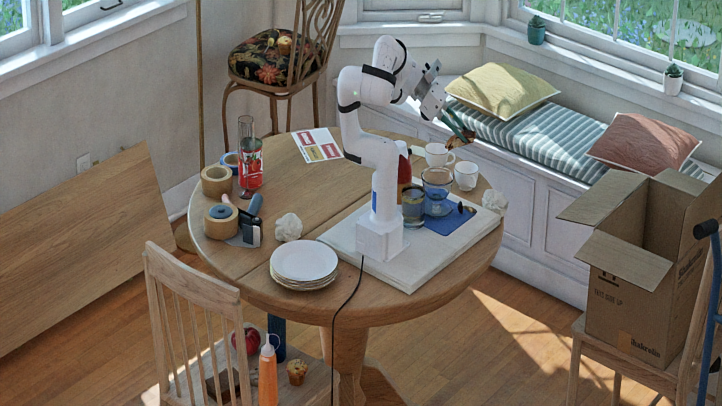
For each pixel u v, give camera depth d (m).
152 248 3.757
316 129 4.696
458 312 5.305
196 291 3.662
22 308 4.989
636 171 5.033
